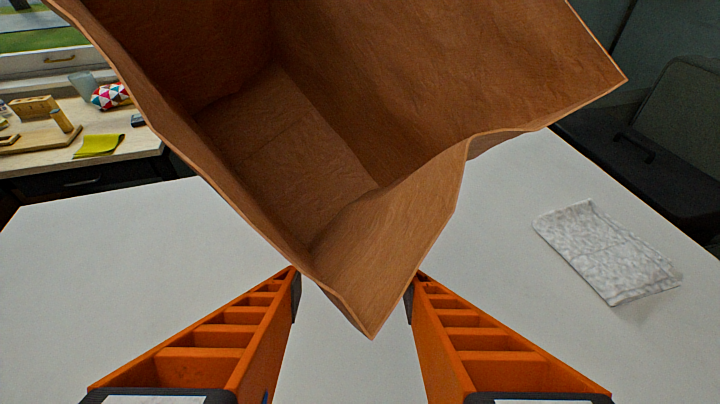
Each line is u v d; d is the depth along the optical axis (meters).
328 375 0.445
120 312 0.530
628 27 1.696
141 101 0.103
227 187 0.121
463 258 0.575
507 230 0.617
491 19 0.171
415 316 0.110
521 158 0.777
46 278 0.586
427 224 0.134
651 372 0.429
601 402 0.060
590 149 1.098
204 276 0.573
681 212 0.874
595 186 0.694
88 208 0.720
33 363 0.476
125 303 0.541
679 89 1.207
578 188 0.692
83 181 1.055
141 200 0.731
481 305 0.509
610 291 0.495
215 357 0.072
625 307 0.495
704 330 0.465
